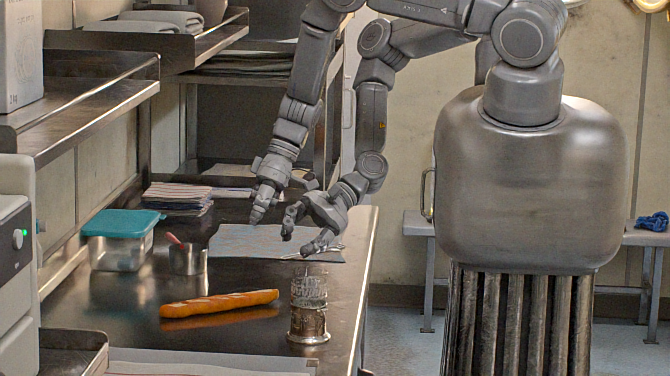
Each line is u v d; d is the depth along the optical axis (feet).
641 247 17.568
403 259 17.859
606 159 7.258
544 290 7.559
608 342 16.735
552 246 7.362
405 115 17.424
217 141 13.510
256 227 9.949
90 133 5.574
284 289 8.352
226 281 8.494
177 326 7.547
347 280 8.596
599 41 17.015
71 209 9.000
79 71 7.030
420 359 15.894
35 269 4.015
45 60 7.031
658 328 17.371
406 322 17.327
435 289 17.914
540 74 7.053
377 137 8.582
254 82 10.795
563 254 7.381
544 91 7.089
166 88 12.205
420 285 17.934
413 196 17.655
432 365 15.693
